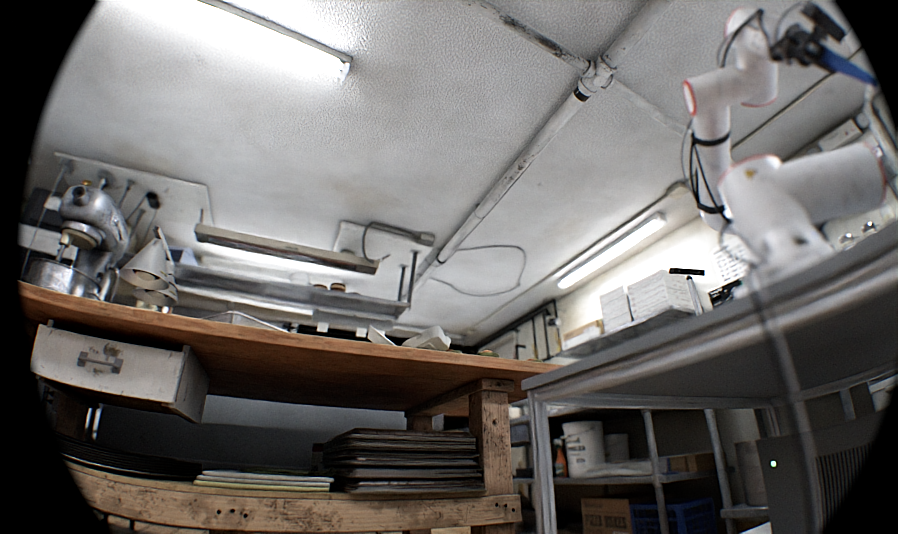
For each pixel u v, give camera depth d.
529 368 1.395
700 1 1.435
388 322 3.042
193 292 3.696
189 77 1.702
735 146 2.136
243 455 1.949
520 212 2.728
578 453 2.572
